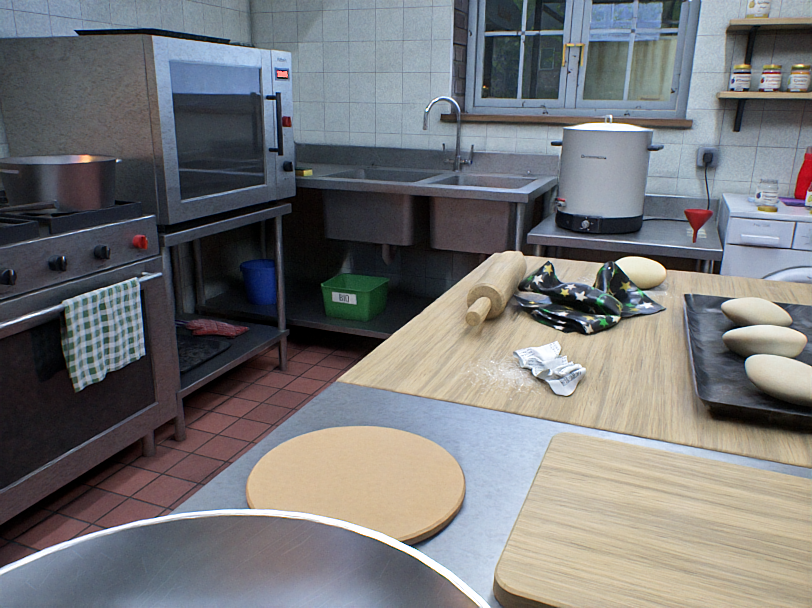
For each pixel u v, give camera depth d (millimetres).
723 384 796
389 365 847
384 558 314
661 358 884
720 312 1068
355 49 3402
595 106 3322
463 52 3424
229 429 2552
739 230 2439
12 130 2317
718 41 2802
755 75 2786
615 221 2619
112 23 2728
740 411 699
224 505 552
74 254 1866
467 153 3312
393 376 814
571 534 493
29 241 1731
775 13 2702
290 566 331
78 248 1876
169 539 328
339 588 324
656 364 864
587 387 791
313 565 329
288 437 664
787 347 841
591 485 557
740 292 1199
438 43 3238
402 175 3316
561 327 991
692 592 437
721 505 532
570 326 994
